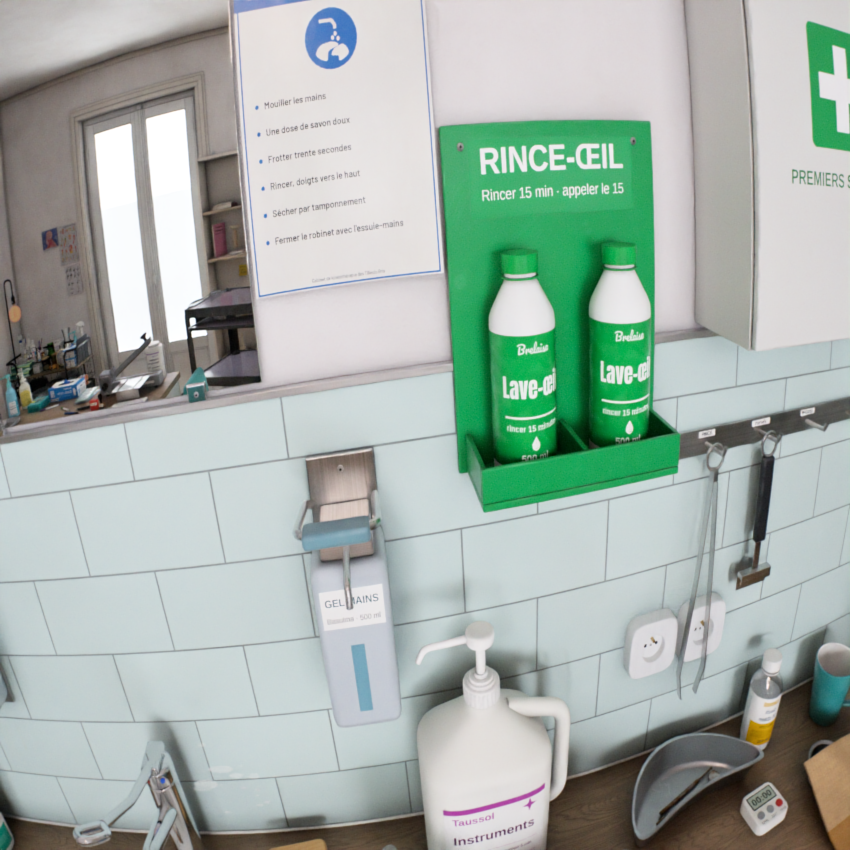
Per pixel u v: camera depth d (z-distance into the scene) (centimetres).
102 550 70.0
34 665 72.9
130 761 78.9
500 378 64.1
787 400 77.9
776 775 79.5
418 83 61.9
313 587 64.8
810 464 81.5
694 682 85.3
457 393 70.4
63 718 75.7
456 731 68.6
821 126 55.0
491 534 76.2
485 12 61.6
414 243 66.0
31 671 73.1
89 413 66.6
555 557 78.4
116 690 75.4
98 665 74.1
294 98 60.9
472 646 66.6
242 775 81.5
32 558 68.9
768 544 83.9
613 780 87.6
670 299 72.8
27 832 78.0
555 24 62.7
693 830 75.8
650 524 79.3
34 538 68.3
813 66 53.1
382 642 67.1
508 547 77.0
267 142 61.6
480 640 66.1
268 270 64.9
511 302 62.0
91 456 66.9
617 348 63.7
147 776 66.4
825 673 82.2
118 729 77.1
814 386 78.1
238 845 82.3
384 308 68.6
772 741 85.6
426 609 77.7
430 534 75.1
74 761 77.9
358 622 66.0
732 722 91.8
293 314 67.4
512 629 80.3
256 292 65.2
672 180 69.0
